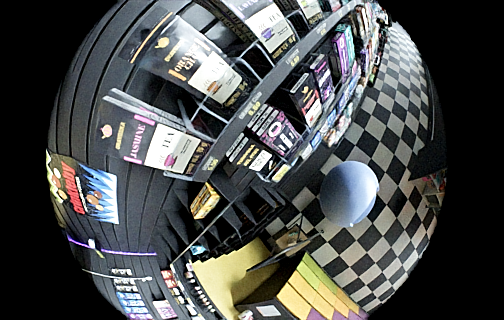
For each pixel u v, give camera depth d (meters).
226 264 0.976
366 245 0.799
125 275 0.253
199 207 0.318
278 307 0.383
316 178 1.541
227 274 0.865
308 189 1.568
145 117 0.098
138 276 0.333
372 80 0.640
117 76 0.118
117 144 0.089
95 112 0.115
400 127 0.798
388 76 0.878
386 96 0.965
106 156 0.182
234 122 0.164
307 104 0.235
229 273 0.887
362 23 0.135
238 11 0.072
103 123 0.066
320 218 1.347
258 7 0.073
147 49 0.062
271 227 1.715
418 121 0.499
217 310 0.391
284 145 0.280
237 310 0.498
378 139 1.062
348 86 0.367
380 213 0.832
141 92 0.177
